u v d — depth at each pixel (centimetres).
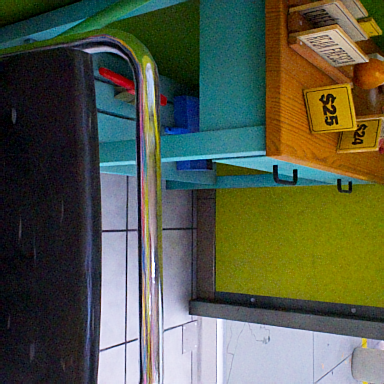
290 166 96.6
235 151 79.8
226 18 83.2
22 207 45.8
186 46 130.0
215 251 198.1
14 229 46.3
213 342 211.6
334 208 172.8
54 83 43.3
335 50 82.8
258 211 188.7
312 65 86.1
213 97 83.9
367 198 166.9
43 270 44.6
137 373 169.5
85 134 42.8
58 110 43.4
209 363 208.4
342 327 162.8
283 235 182.7
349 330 161.5
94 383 42.5
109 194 160.2
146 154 41.8
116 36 43.3
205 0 85.7
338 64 90.4
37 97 44.3
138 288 42.1
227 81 82.5
